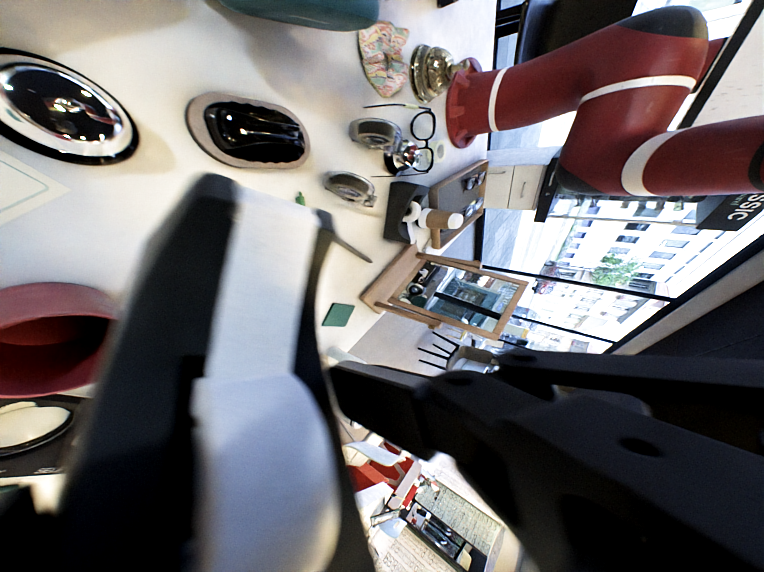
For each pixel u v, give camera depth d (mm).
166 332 62
